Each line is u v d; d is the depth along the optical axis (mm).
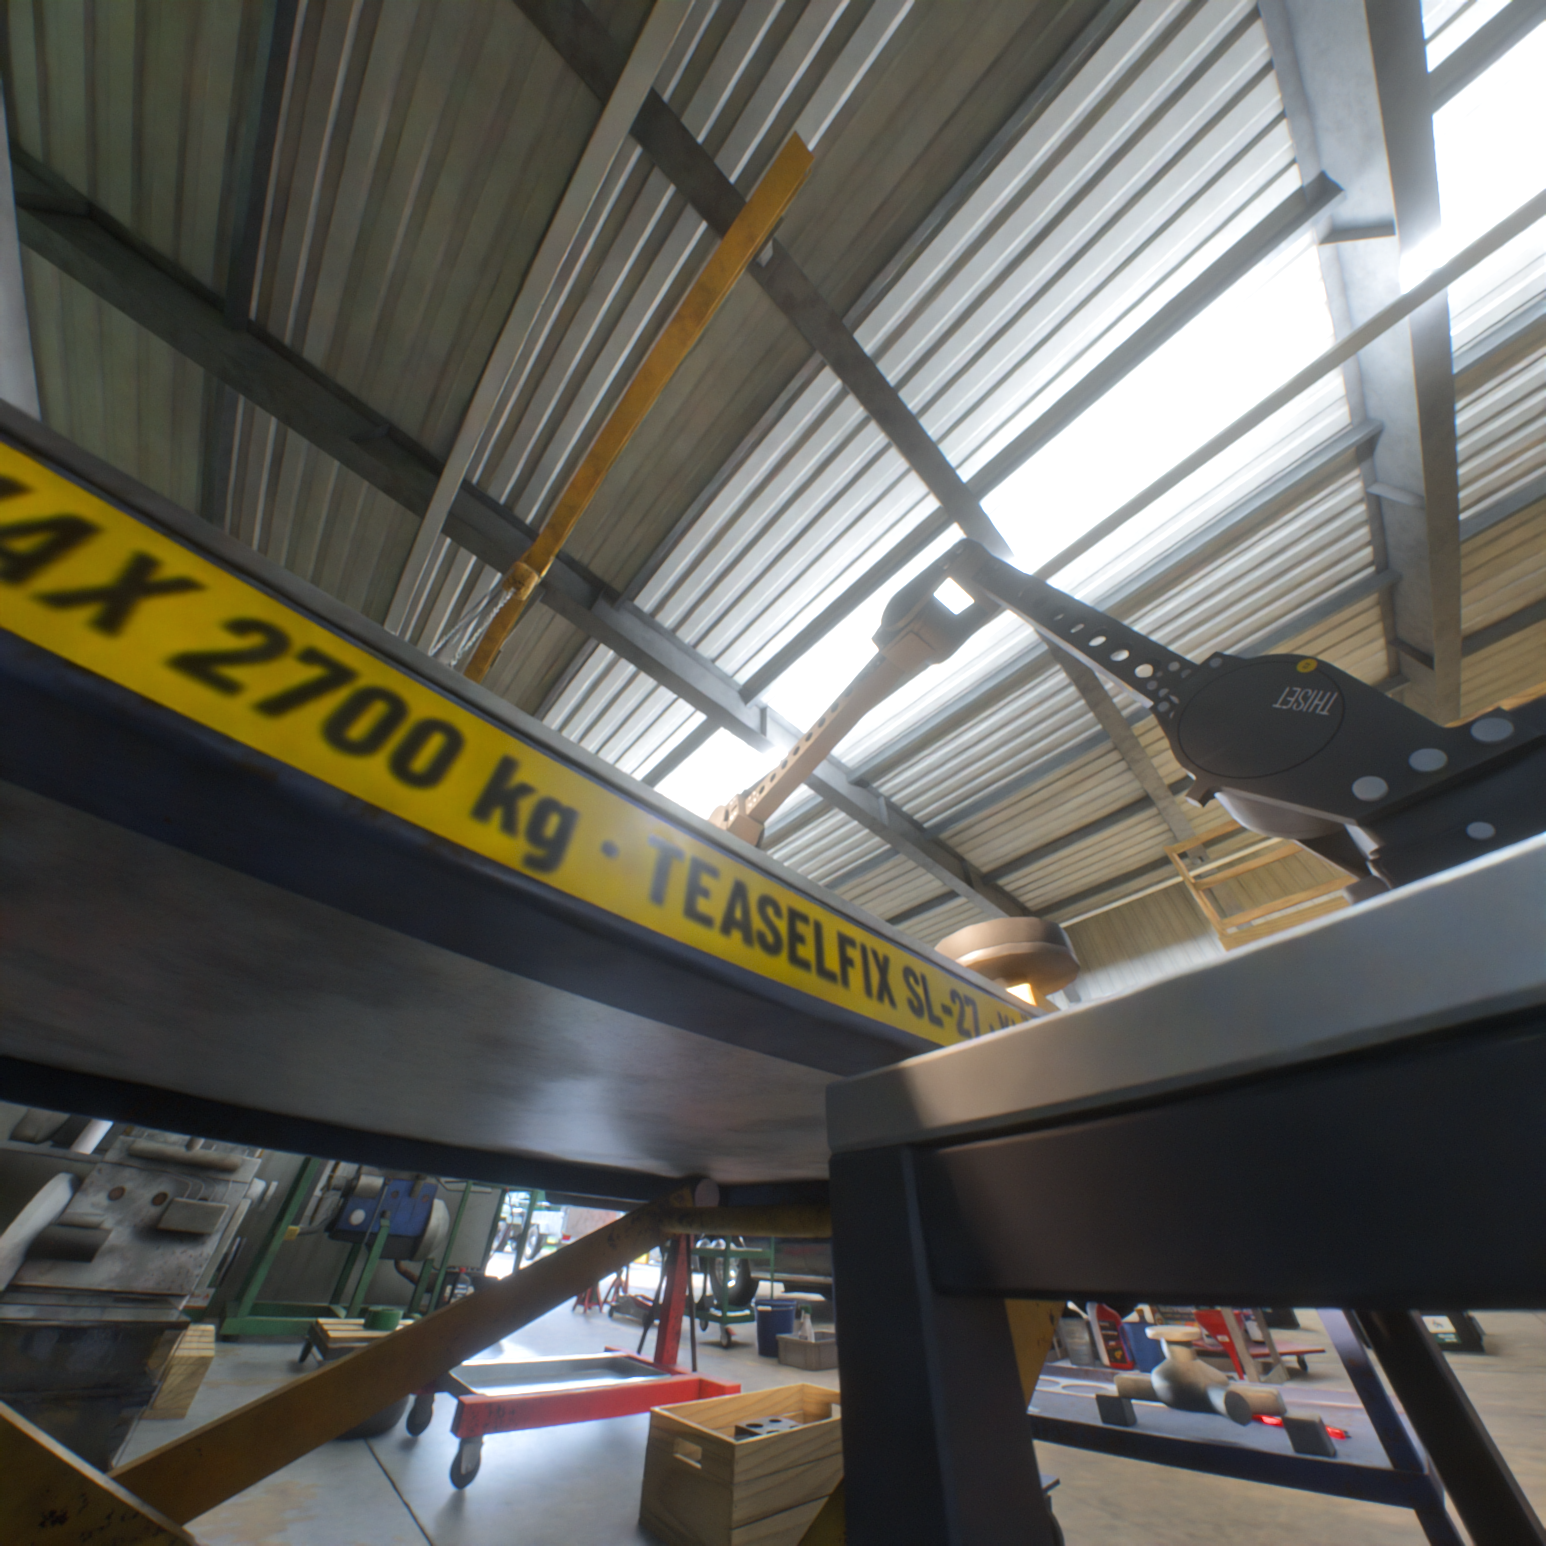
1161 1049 71
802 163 1531
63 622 63
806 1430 1087
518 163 2579
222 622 78
